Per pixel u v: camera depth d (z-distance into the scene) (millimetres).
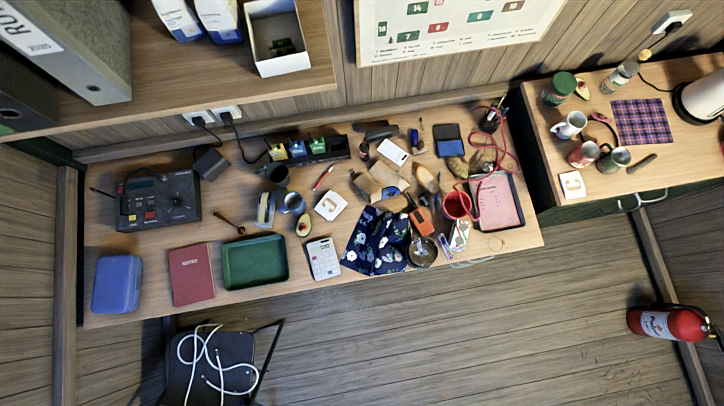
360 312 2061
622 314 2075
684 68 1460
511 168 1490
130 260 1309
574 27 1230
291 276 1374
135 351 1655
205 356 1571
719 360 1791
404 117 1539
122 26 727
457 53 1190
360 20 969
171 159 1481
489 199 1450
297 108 1415
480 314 2066
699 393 1895
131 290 1295
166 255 1387
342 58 1171
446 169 1485
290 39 734
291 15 765
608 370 2002
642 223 2090
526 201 1457
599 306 2085
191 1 704
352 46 1122
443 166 1488
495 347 2024
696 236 1806
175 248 1394
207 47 748
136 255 1349
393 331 2038
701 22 1332
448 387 1972
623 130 1388
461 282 2108
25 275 1175
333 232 1417
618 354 2022
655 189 1438
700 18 1306
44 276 1246
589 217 2030
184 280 1354
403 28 1029
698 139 1385
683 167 1356
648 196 1611
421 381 1977
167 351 1881
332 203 1415
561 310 2077
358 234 1409
